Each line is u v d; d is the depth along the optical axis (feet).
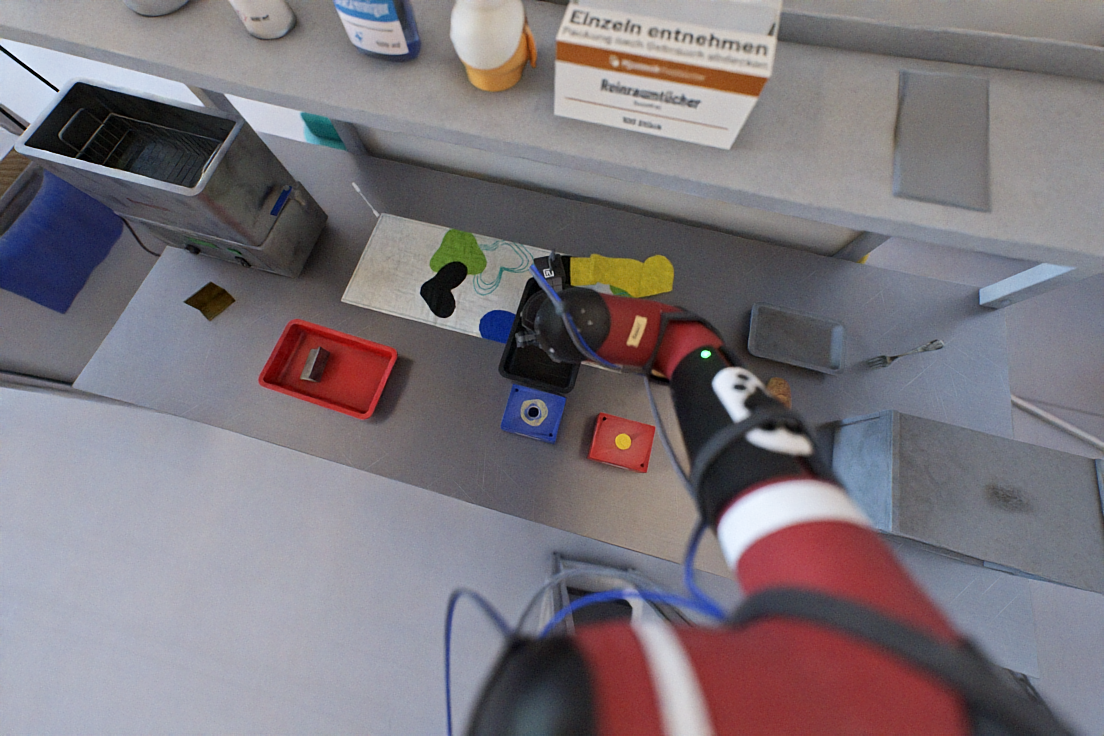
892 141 1.599
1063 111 1.623
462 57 1.596
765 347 2.923
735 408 1.084
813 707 0.513
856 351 2.914
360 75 1.745
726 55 1.350
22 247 3.514
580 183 3.300
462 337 2.982
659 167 1.578
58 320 4.212
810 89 1.687
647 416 2.791
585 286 3.085
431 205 3.338
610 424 2.598
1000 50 1.649
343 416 2.815
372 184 3.410
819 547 0.744
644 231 3.237
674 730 0.477
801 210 1.558
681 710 0.493
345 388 2.868
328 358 2.937
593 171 1.658
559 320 1.520
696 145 1.609
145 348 2.986
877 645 0.588
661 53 1.358
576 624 4.260
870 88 1.682
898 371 2.865
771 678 0.539
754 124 1.637
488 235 3.243
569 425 2.779
